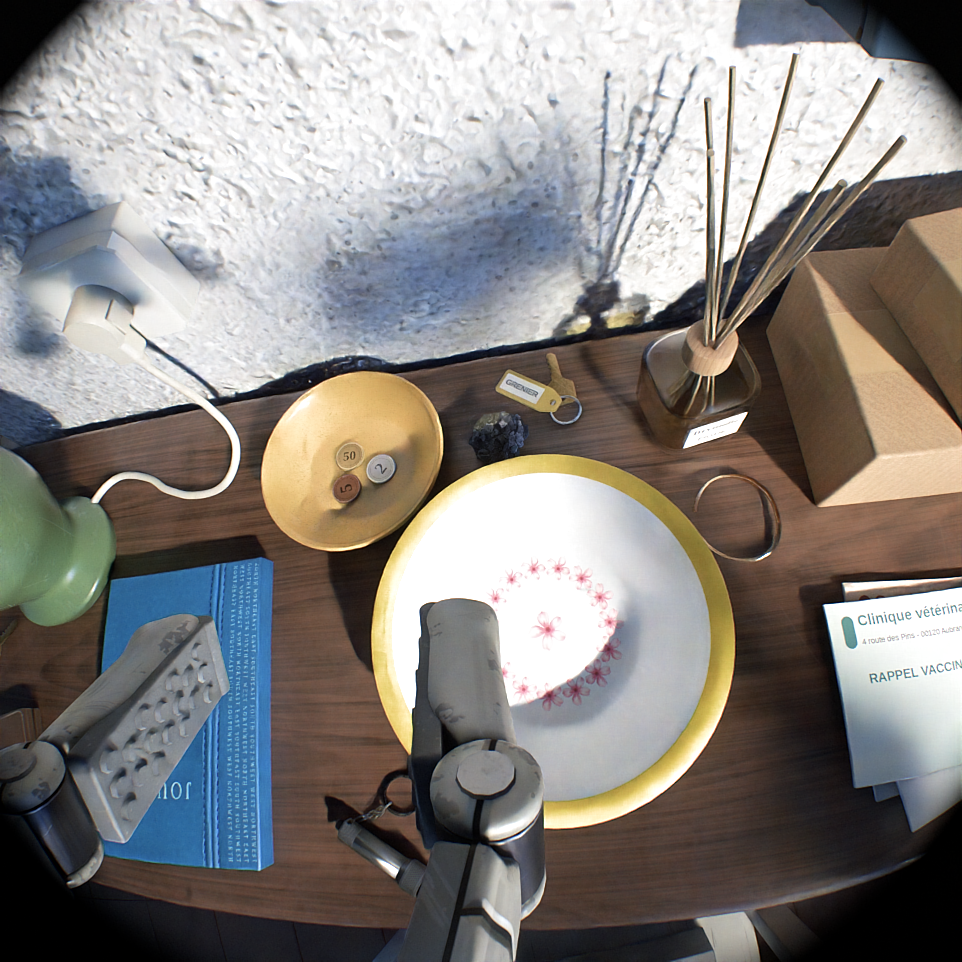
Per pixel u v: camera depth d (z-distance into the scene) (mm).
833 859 262
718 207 335
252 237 333
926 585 306
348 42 229
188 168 281
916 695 278
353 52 234
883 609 302
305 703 360
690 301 424
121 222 287
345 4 213
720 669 278
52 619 409
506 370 438
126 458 481
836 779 280
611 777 274
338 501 408
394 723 299
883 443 268
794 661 312
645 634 328
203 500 444
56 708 392
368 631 372
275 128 266
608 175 310
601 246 364
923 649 287
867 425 274
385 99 258
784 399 381
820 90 257
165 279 325
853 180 314
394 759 335
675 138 288
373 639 322
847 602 309
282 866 318
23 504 346
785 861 268
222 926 982
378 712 349
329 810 328
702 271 392
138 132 255
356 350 454
